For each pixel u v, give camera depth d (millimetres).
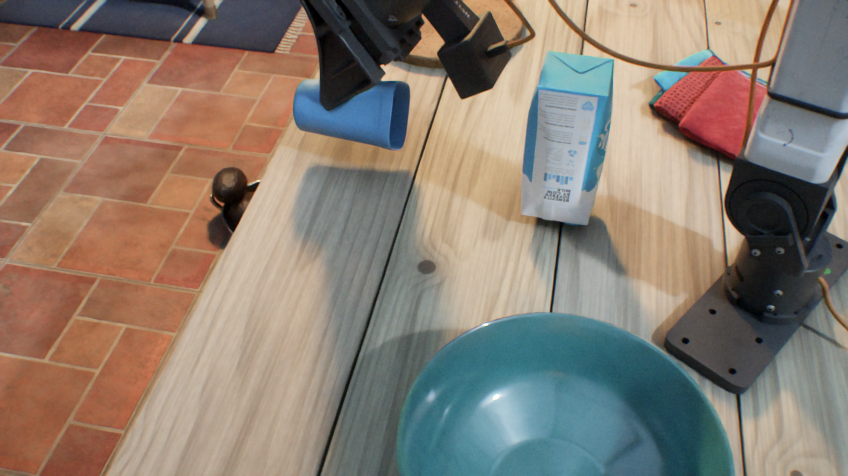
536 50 909
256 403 581
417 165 772
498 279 665
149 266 1702
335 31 647
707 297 637
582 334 544
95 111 2088
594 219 715
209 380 595
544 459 542
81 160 1950
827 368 602
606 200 733
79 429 1425
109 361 1529
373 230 706
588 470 536
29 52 2287
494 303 647
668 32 936
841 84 483
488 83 648
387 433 564
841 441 558
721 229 706
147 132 2026
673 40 924
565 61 626
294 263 678
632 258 682
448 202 731
